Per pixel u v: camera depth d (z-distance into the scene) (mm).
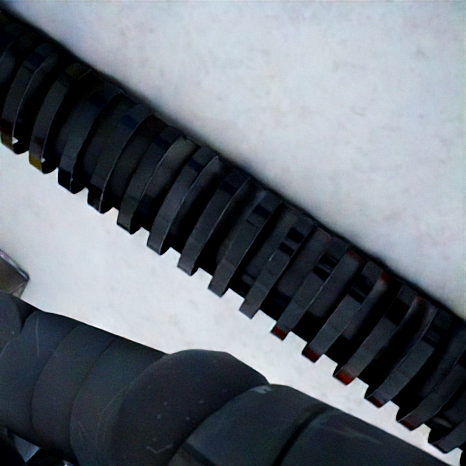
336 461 62
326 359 309
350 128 250
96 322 366
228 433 67
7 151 333
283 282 294
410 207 255
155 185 300
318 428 66
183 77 270
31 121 309
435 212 251
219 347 335
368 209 263
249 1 243
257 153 272
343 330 291
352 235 271
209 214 267
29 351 84
